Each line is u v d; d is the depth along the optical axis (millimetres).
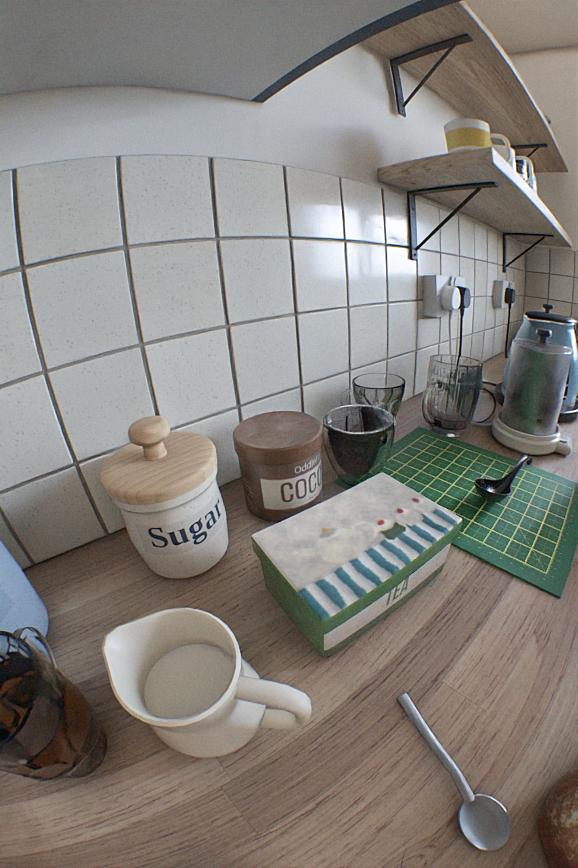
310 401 488
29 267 224
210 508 285
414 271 558
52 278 239
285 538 246
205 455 278
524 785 86
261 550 239
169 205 282
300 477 340
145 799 106
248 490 363
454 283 597
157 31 131
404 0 102
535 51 483
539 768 92
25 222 204
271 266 379
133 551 328
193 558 280
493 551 278
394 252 508
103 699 172
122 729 152
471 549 286
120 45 135
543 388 382
